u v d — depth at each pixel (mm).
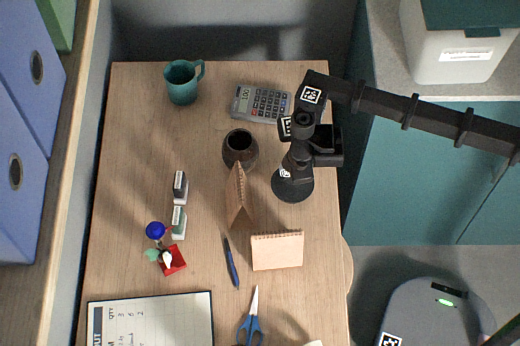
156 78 1680
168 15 1825
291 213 1488
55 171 430
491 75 1466
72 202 1388
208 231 1467
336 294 1394
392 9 1565
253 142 1454
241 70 1691
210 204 1501
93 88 1574
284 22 1853
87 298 1392
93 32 509
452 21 1266
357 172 1779
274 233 1327
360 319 2129
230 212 1443
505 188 1839
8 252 378
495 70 1473
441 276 2200
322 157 1139
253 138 1458
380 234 2122
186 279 1412
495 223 2050
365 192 1856
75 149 455
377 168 1733
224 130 1600
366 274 2205
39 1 429
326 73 1685
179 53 1971
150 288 1402
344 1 1780
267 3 1786
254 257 1379
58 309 1285
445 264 2221
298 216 1485
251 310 1372
